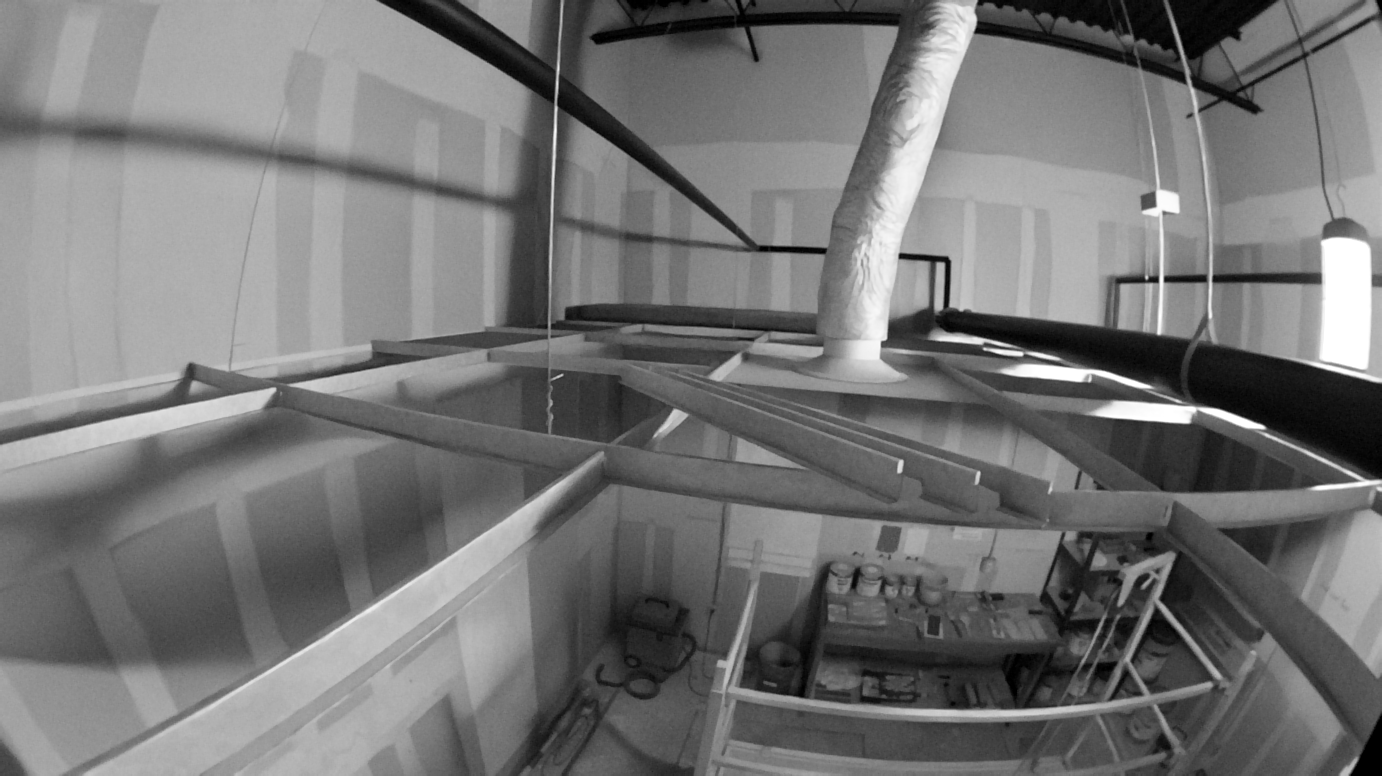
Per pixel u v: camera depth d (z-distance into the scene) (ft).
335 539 4.378
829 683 9.316
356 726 4.347
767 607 10.955
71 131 1.671
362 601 4.676
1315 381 0.594
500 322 6.964
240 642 3.184
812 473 1.388
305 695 0.559
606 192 9.934
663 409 2.211
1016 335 4.538
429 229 5.422
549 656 9.009
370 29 4.020
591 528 10.592
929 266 8.782
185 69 2.395
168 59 2.227
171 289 2.715
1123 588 3.472
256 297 3.471
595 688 10.255
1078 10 5.834
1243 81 3.332
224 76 2.742
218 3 2.436
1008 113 7.559
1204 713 3.319
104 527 2.156
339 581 4.394
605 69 9.310
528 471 7.964
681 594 11.764
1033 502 0.946
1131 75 5.947
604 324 8.126
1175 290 6.353
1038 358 5.247
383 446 5.026
